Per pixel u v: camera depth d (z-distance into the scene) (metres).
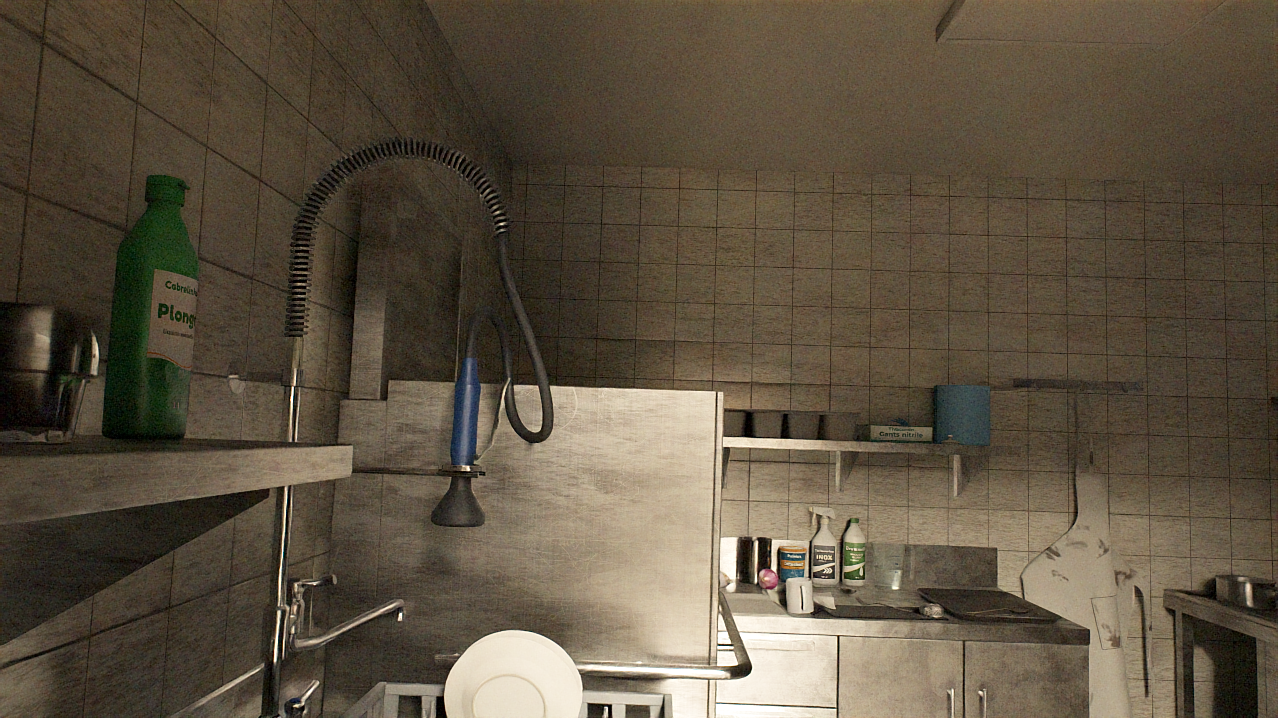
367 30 1.731
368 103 1.750
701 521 1.547
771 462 3.277
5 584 0.790
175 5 1.060
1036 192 3.350
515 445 1.565
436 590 1.545
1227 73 2.375
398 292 1.714
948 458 3.267
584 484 1.557
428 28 2.162
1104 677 3.056
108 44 0.936
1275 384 3.268
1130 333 3.295
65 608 0.787
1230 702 3.169
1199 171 3.212
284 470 0.732
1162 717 3.169
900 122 2.823
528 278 3.356
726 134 2.991
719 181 3.376
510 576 1.545
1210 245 3.319
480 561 1.548
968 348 3.301
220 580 1.216
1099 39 2.127
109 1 0.936
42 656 0.866
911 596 2.962
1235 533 3.222
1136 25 2.050
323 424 1.572
